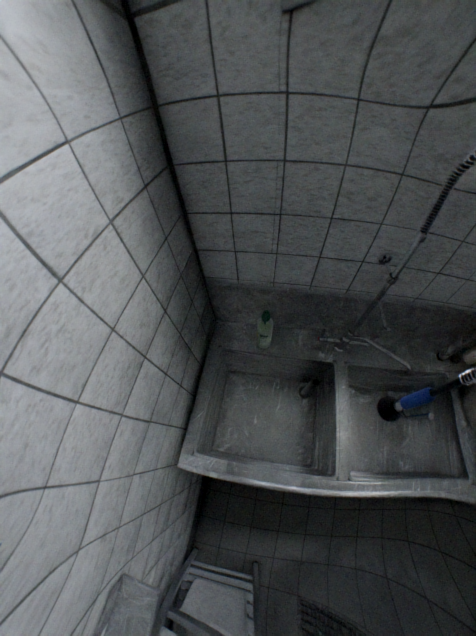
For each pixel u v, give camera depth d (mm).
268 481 696
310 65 269
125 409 453
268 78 305
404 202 449
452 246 494
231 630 647
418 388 1025
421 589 878
